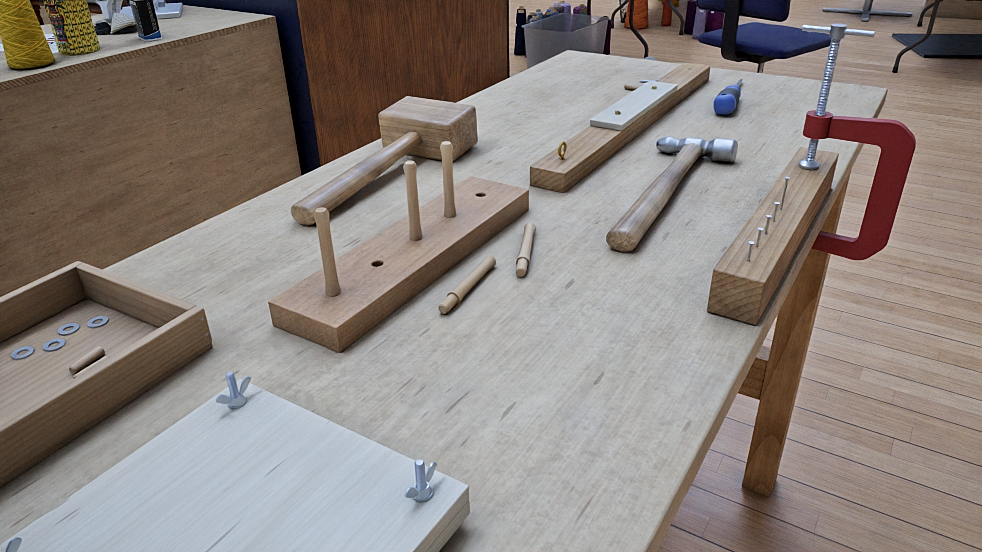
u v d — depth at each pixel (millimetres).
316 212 595
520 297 672
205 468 449
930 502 1539
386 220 820
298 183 919
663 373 570
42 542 403
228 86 2125
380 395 555
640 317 639
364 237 785
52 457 506
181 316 584
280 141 2348
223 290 696
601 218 812
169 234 2081
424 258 688
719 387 554
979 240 2535
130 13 2210
